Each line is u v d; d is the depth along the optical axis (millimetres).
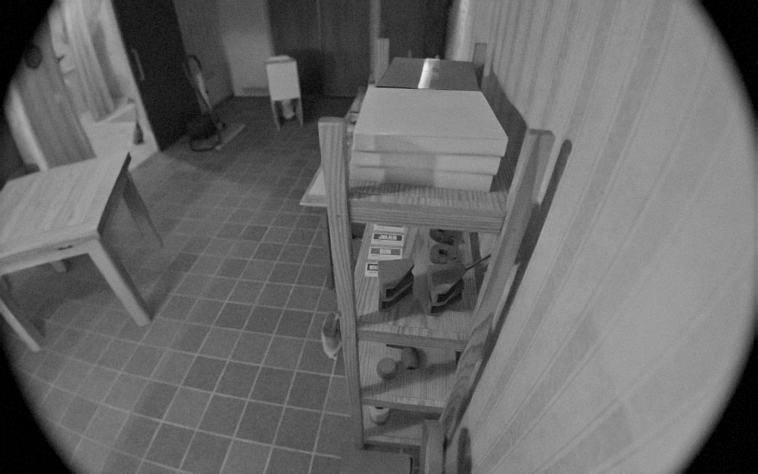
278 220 2874
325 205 1725
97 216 1608
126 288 1825
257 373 1806
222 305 2166
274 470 1431
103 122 4790
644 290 332
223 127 4463
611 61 416
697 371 242
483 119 676
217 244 2631
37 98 2310
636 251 352
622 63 390
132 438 1489
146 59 3448
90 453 1394
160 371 1787
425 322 921
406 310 952
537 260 651
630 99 375
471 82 923
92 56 4442
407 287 955
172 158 3788
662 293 303
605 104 433
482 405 947
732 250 222
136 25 3215
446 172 653
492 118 681
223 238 2687
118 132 4468
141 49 3350
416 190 667
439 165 648
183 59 4065
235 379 1774
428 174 662
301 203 1736
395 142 627
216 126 3976
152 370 1788
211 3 4524
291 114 4338
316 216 2920
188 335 1980
